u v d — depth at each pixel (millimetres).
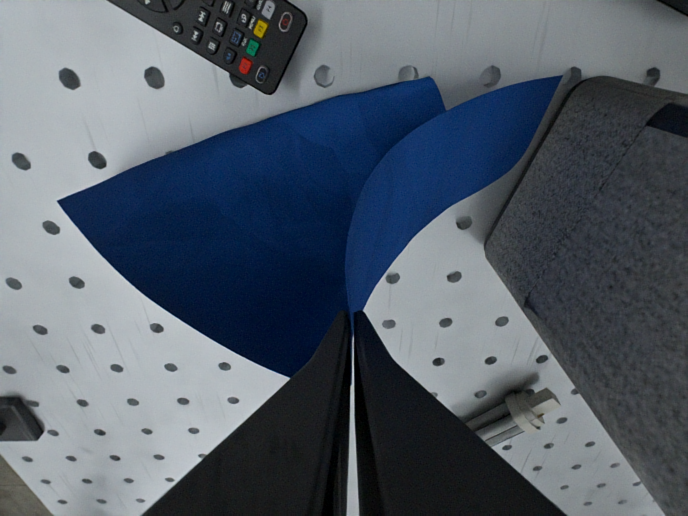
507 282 249
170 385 371
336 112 219
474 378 379
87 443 419
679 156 154
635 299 158
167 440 420
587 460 469
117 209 180
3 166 251
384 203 108
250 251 178
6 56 217
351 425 414
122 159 252
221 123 241
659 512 556
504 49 224
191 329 333
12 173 254
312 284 171
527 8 213
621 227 173
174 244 170
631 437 147
